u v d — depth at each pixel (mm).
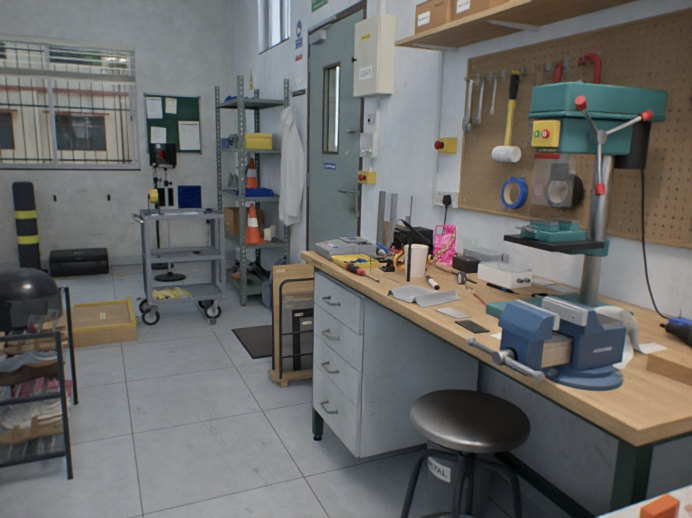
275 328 2997
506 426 1378
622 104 1307
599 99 1275
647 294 1570
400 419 2036
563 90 1245
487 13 1742
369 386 1951
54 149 5485
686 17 1404
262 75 4962
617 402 958
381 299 1643
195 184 6044
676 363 1052
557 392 1017
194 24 5726
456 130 2351
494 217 2159
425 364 2034
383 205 2930
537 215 1925
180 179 5969
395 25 2762
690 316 1459
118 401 2761
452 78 2354
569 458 1879
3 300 1946
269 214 5032
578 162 1747
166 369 3168
